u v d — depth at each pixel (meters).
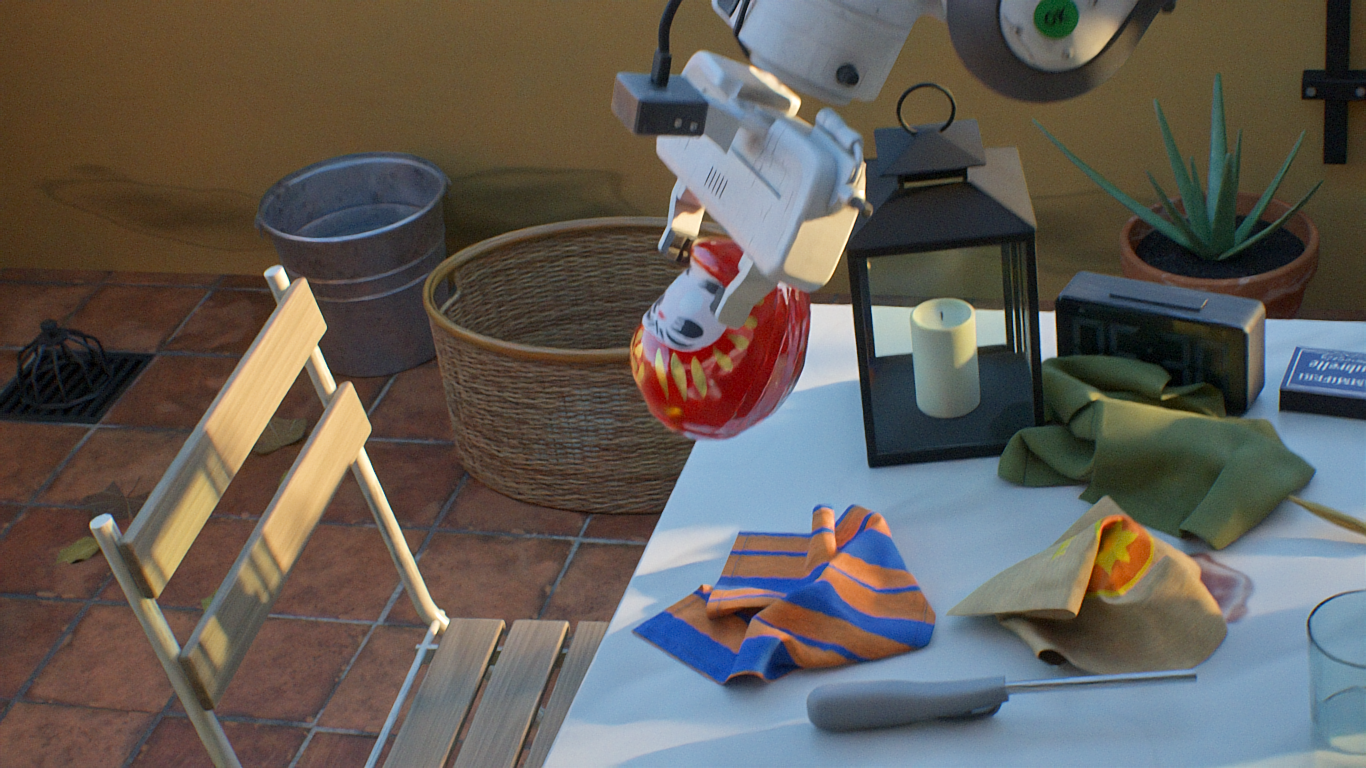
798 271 1.294
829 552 1.754
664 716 1.649
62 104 3.787
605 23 3.454
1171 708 1.595
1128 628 1.653
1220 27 3.213
